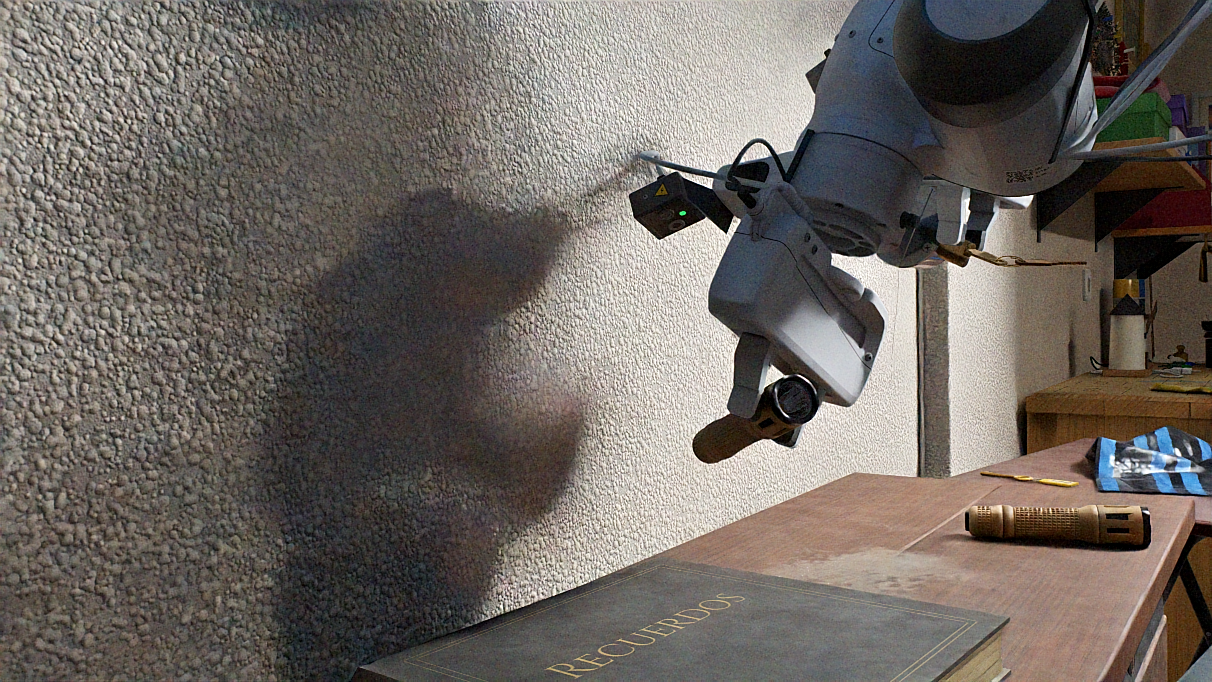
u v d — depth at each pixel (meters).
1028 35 0.527
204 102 0.518
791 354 0.628
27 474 0.446
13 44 0.441
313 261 0.575
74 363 0.463
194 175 0.513
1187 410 1.821
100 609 0.473
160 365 0.498
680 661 0.497
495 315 0.704
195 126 0.514
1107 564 0.774
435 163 0.656
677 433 0.909
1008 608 0.671
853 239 0.663
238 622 0.534
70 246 0.462
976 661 0.521
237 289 0.534
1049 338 2.240
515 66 0.722
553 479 0.759
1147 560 0.783
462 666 0.496
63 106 0.459
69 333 0.461
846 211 0.645
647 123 0.868
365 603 0.607
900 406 1.412
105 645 0.475
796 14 1.122
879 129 0.645
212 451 0.522
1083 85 0.582
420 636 0.645
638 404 0.856
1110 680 0.566
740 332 0.627
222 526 0.526
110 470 0.477
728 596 0.604
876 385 1.333
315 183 0.576
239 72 0.535
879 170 0.640
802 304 0.621
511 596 0.719
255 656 0.543
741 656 0.502
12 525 0.441
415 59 0.641
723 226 0.726
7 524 0.439
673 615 0.569
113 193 0.478
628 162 0.843
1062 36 0.529
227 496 0.529
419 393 0.644
